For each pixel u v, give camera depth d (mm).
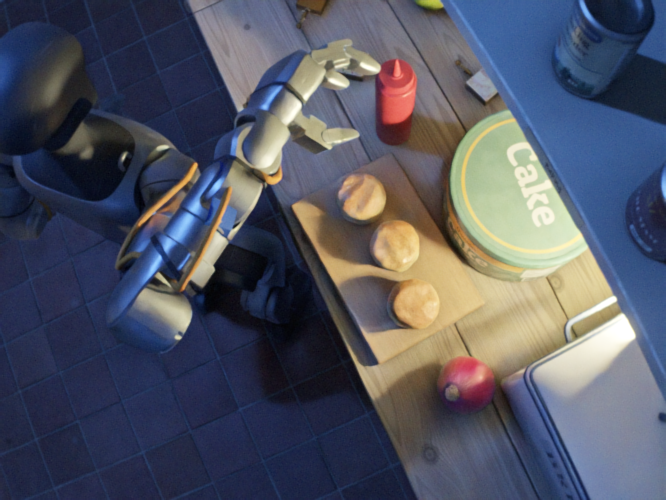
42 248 1925
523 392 757
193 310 1852
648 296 438
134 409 1788
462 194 825
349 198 887
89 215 770
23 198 882
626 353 691
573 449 671
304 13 1018
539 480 839
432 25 1018
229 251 1135
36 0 2172
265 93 648
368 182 891
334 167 967
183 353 1820
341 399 1764
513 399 826
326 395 1769
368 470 1712
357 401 1760
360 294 900
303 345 1806
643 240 430
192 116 2000
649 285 440
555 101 479
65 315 1871
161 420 1777
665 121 470
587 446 670
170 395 1793
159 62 2059
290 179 967
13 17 2162
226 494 1716
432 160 961
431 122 976
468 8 503
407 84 806
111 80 2059
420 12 1026
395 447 864
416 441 864
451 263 903
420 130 974
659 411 670
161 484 1732
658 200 389
